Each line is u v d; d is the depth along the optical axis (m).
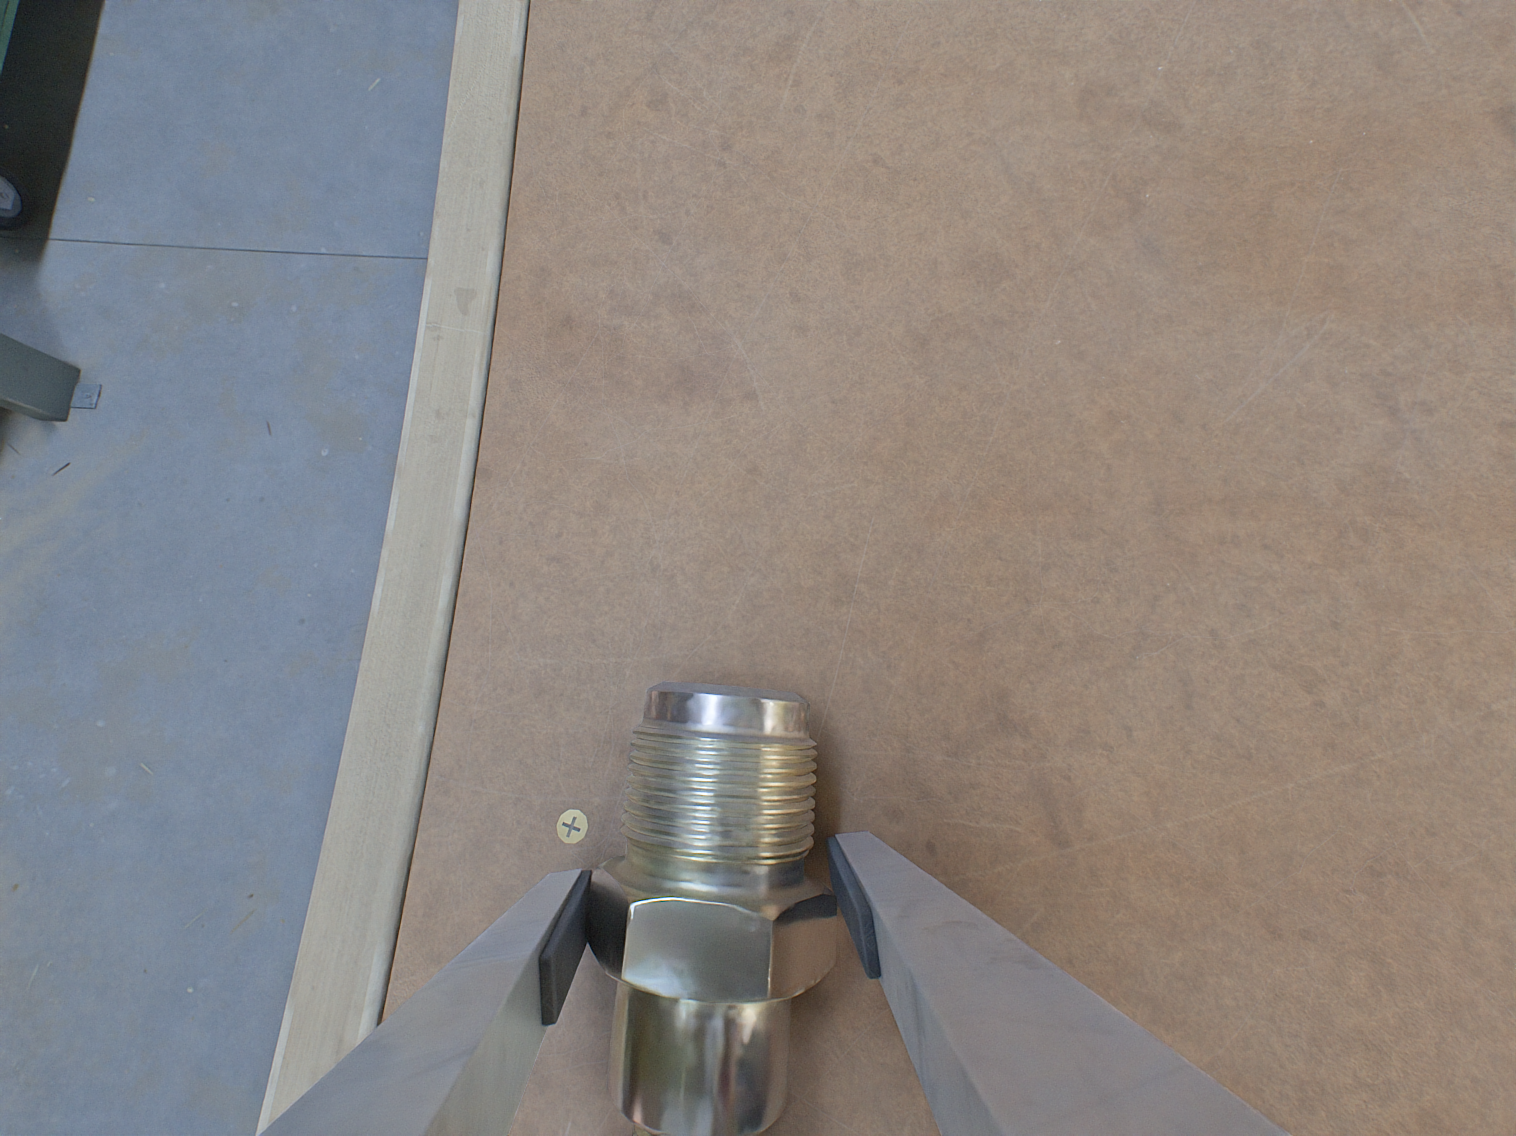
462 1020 0.087
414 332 1.205
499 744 0.152
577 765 0.150
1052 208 0.170
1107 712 0.144
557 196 0.181
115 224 1.288
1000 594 0.151
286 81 1.330
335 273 1.240
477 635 0.158
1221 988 0.134
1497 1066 0.129
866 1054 0.135
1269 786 0.140
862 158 0.177
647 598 0.157
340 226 1.259
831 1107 0.134
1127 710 0.144
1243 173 0.168
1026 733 0.145
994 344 0.164
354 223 1.259
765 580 0.156
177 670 1.105
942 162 0.175
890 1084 0.134
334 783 1.049
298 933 1.009
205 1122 0.971
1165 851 0.139
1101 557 0.151
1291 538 0.149
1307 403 0.155
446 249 0.180
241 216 1.276
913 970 0.085
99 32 1.377
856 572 0.154
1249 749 0.141
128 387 1.218
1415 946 0.133
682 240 0.176
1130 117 0.173
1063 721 0.145
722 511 0.160
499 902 0.145
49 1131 0.984
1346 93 0.170
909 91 0.180
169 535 1.155
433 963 0.144
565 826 0.147
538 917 0.116
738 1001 0.106
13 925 1.043
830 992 0.137
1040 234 0.169
